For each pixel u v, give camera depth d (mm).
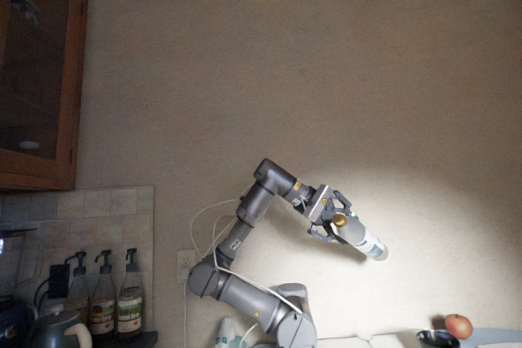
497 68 1129
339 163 1036
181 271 922
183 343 904
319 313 930
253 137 1050
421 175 1033
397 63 1125
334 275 956
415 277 959
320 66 1116
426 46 1143
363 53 1131
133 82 1087
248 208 637
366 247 678
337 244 977
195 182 1012
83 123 1049
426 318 933
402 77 1113
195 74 1099
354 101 1088
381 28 1156
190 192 1004
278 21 1154
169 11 1154
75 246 952
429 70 1121
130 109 1064
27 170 789
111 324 851
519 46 1151
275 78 1101
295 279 951
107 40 1122
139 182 1008
